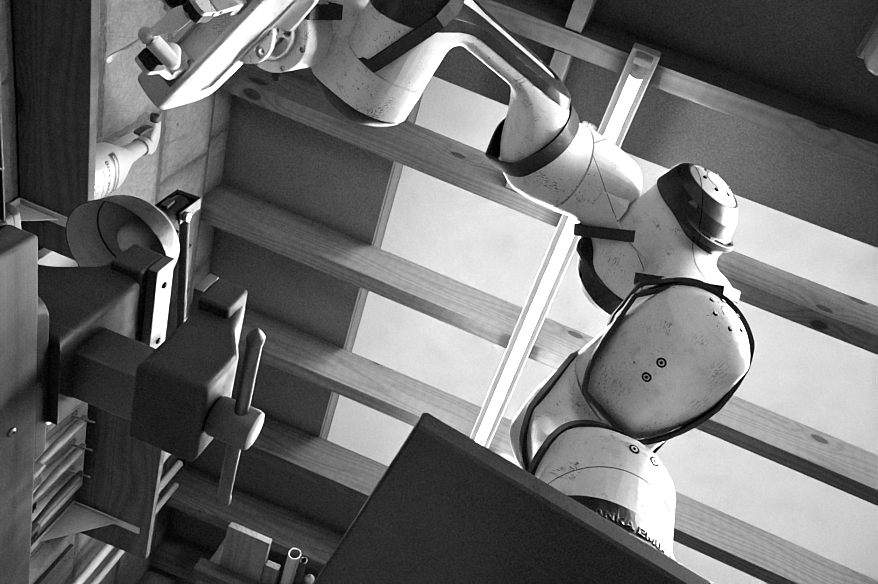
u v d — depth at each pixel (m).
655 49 1.868
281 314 2.612
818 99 1.879
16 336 0.541
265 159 2.345
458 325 2.265
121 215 1.271
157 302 0.683
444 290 2.313
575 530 0.392
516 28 1.829
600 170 1.007
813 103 1.865
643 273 0.934
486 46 0.893
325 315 2.566
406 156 2.054
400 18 0.846
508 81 0.929
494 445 2.462
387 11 0.849
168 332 1.887
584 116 2.036
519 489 0.389
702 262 0.964
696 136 1.988
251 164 2.366
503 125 1.051
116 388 0.617
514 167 0.981
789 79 1.874
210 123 2.143
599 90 1.995
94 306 0.624
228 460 0.643
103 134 1.712
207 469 3.070
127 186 1.878
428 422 0.391
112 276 0.655
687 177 0.973
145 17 1.696
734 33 1.858
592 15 1.917
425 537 0.423
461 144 2.147
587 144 0.999
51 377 0.606
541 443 0.691
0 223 0.518
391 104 0.902
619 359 0.711
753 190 2.016
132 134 1.814
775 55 1.858
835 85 1.857
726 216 0.967
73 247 1.234
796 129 1.778
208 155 2.204
